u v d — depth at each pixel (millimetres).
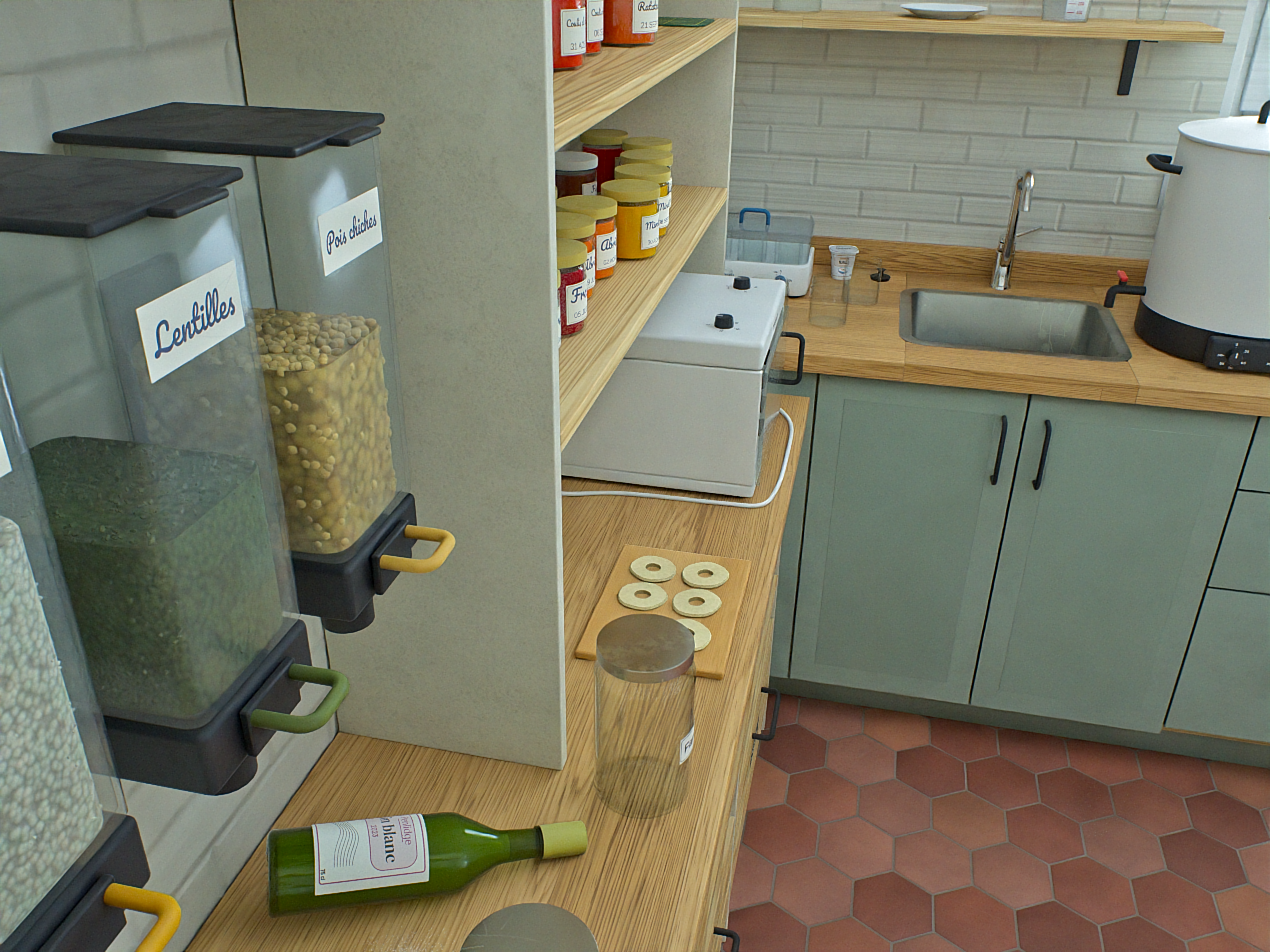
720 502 1718
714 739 1236
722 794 1159
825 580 2338
